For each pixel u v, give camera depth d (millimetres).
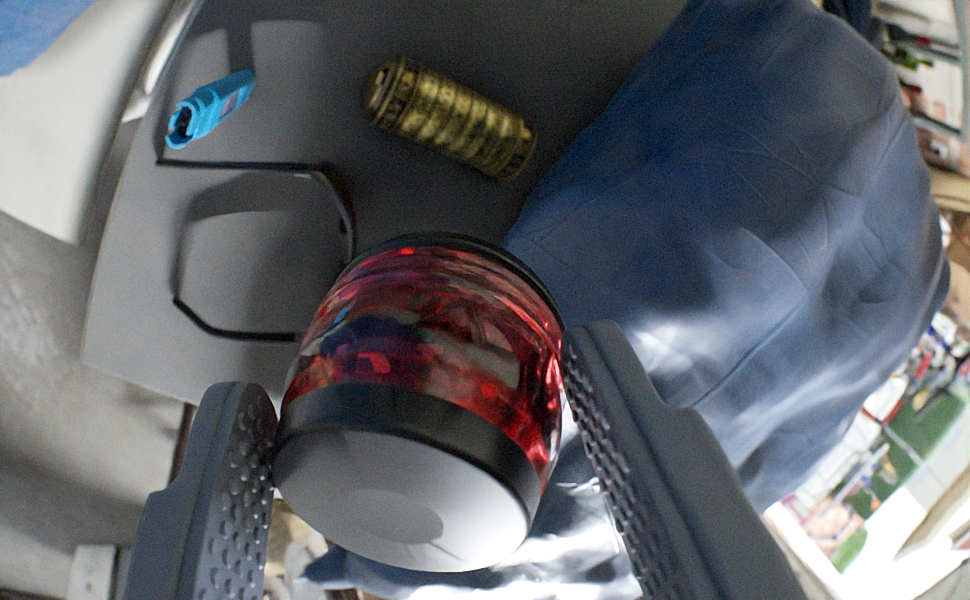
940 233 246
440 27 277
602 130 273
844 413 341
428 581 319
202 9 209
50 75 195
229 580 51
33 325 819
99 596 1137
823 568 2854
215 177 274
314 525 81
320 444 64
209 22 216
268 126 272
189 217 280
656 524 51
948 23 802
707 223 186
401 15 263
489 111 283
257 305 341
